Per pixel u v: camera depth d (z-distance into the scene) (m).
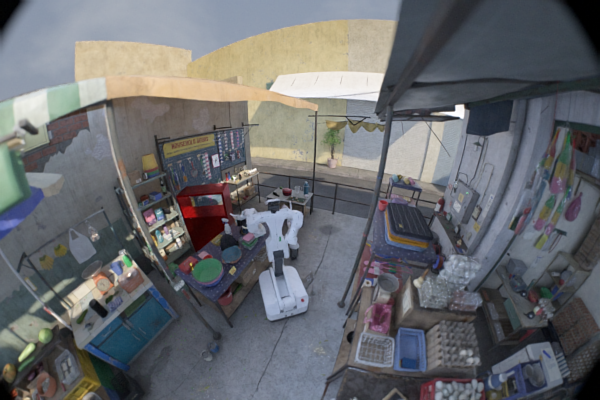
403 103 1.017
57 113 0.221
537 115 0.446
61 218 0.918
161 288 2.051
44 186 0.392
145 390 0.775
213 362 1.294
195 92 0.850
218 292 1.401
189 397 0.886
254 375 1.233
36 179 0.375
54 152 0.733
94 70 3.376
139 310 1.197
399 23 0.206
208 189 2.467
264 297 1.775
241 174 3.988
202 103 2.669
